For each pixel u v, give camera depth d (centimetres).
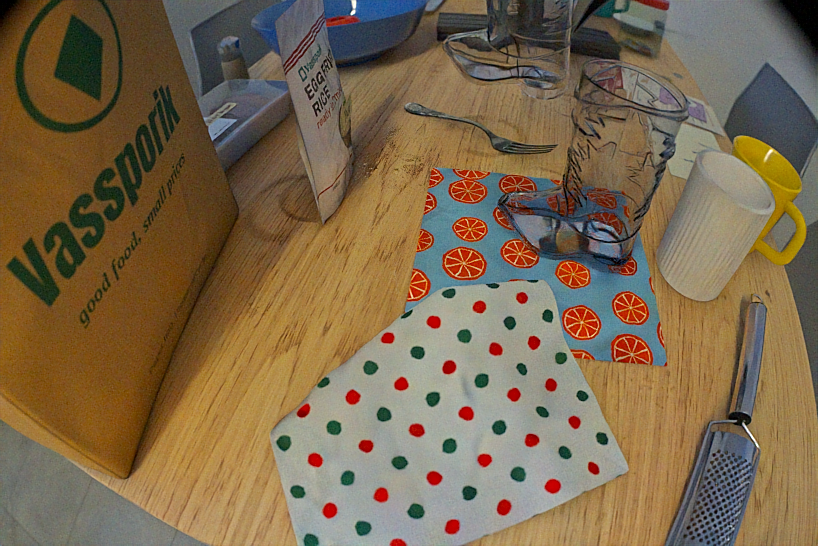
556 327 29.3
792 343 27.3
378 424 26.5
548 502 22.6
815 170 85.7
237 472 25.4
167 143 23.5
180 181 26.0
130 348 23.2
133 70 17.8
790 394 24.7
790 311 29.2
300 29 27.2
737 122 72.7
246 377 29.2
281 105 46.6
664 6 51.6
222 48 49.9
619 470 23.7
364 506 23.8
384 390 27.5
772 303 29.8
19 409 15.7
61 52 11.8
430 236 35.5
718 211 23.8
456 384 27.2
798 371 25.7
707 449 22.7
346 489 24.4
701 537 19.0
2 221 12.5
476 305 28.9
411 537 22.6
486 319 28.4
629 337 29.0
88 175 16.5
